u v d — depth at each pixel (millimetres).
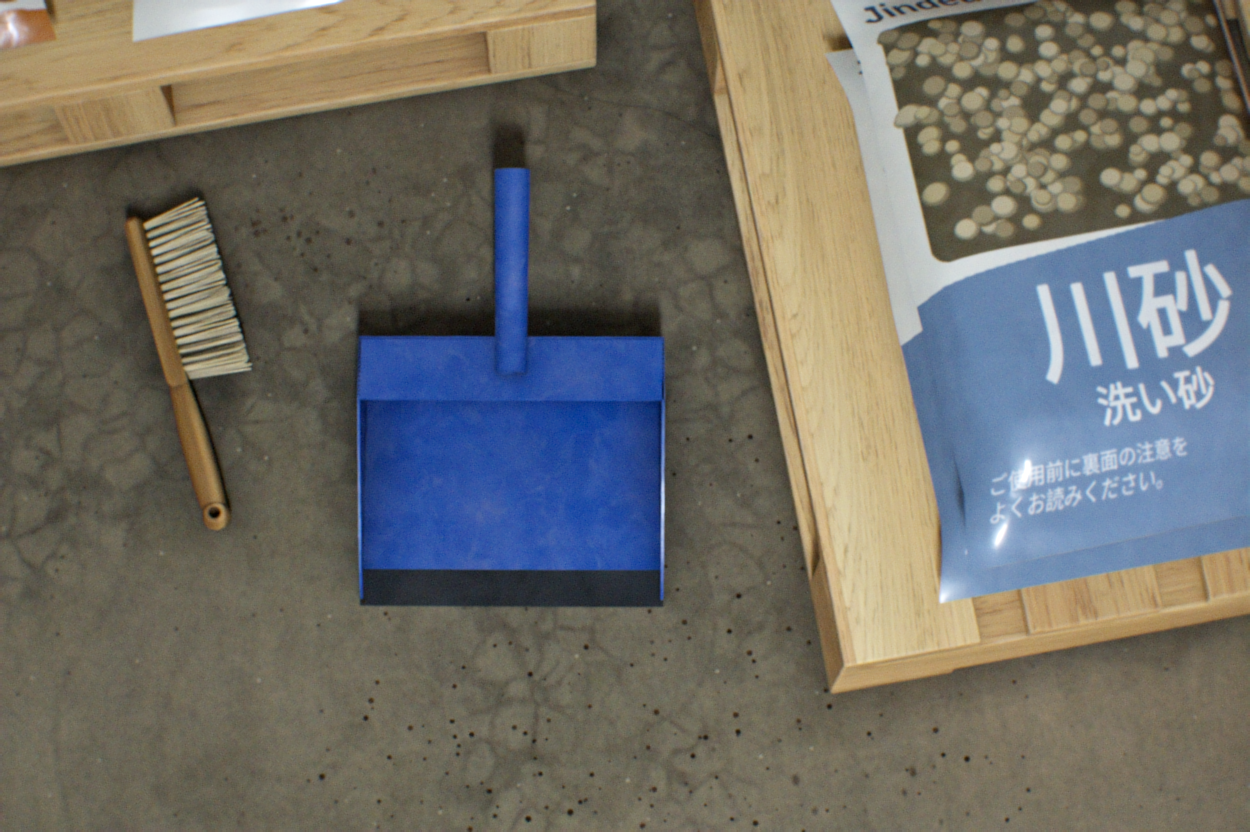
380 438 2060
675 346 2088
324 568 2035
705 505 2053
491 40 2060
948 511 1863
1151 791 1996
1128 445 1747
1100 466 1749
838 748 2002
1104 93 1811
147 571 2032
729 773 1996
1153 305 1769
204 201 2115
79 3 2024
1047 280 1772
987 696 2015
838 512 1922
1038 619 1902
